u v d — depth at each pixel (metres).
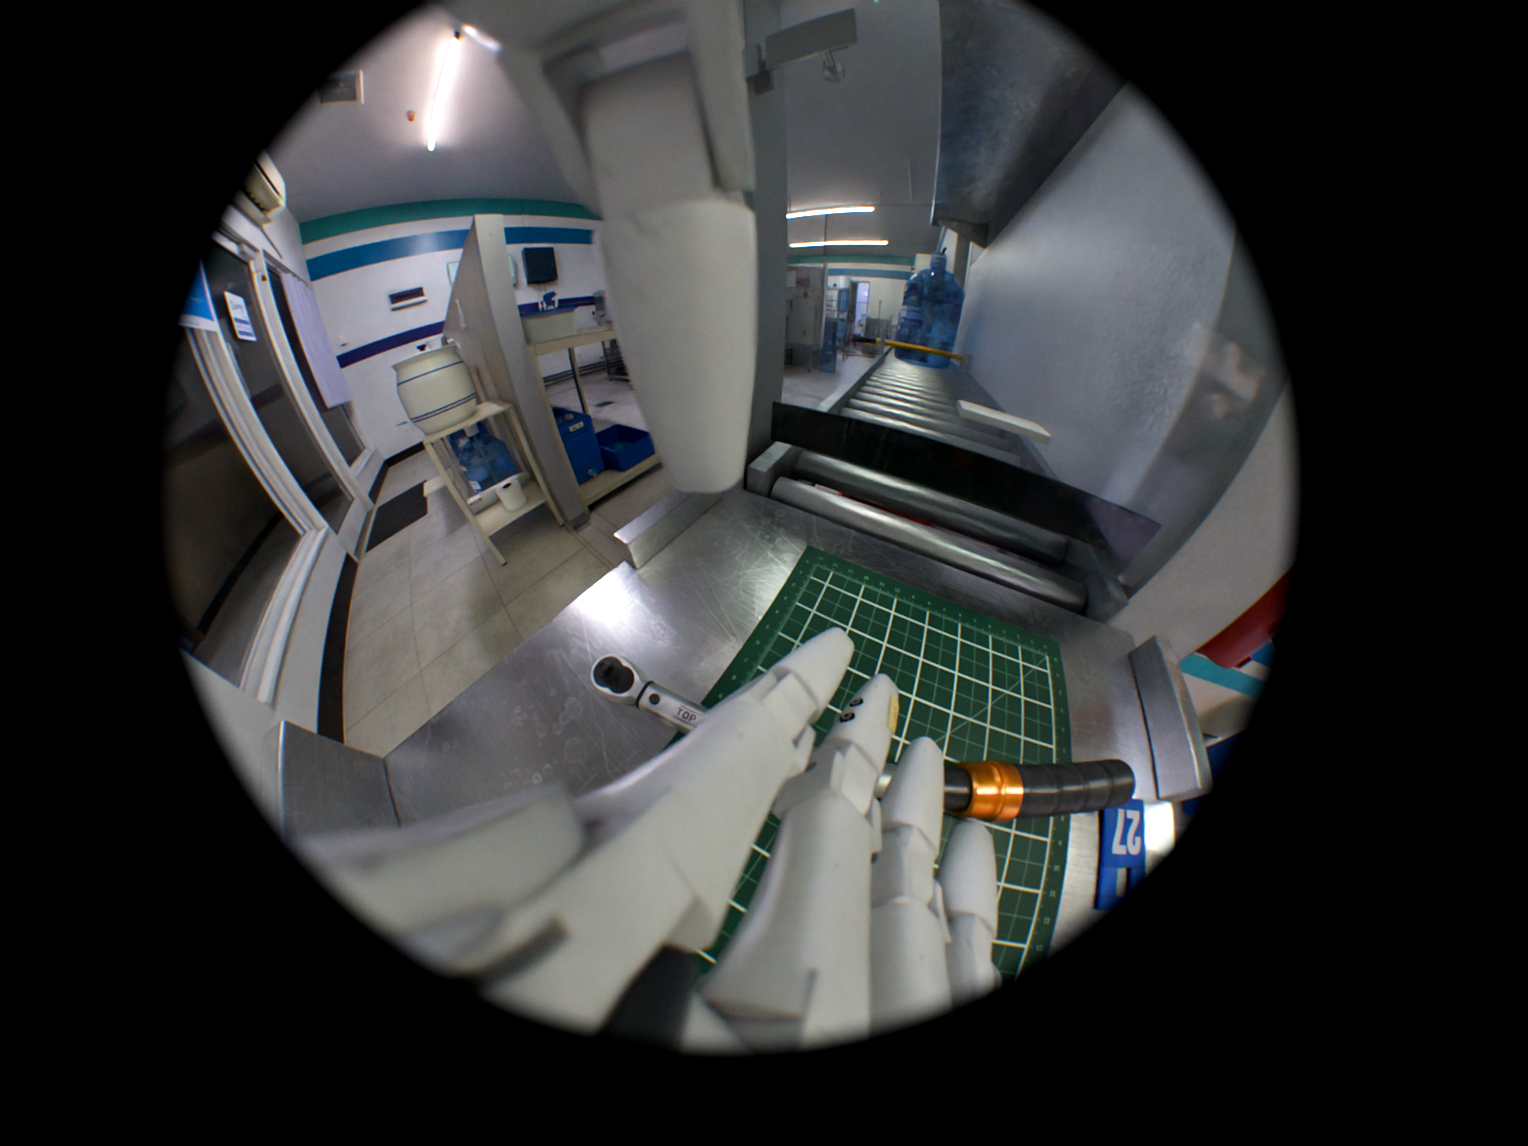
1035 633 0.117
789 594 0.173
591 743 0.097
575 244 2.785
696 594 0.179
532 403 0.796
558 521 1.105
